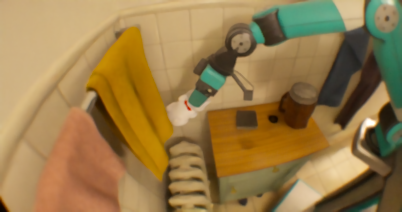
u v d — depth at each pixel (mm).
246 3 491
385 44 212
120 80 271
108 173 190
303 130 630
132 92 311
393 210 151
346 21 236
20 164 82
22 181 75
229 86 694
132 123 310
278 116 702
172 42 537
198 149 751
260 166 516
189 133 850
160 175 437
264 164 521
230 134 633
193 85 660
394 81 231
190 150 728
